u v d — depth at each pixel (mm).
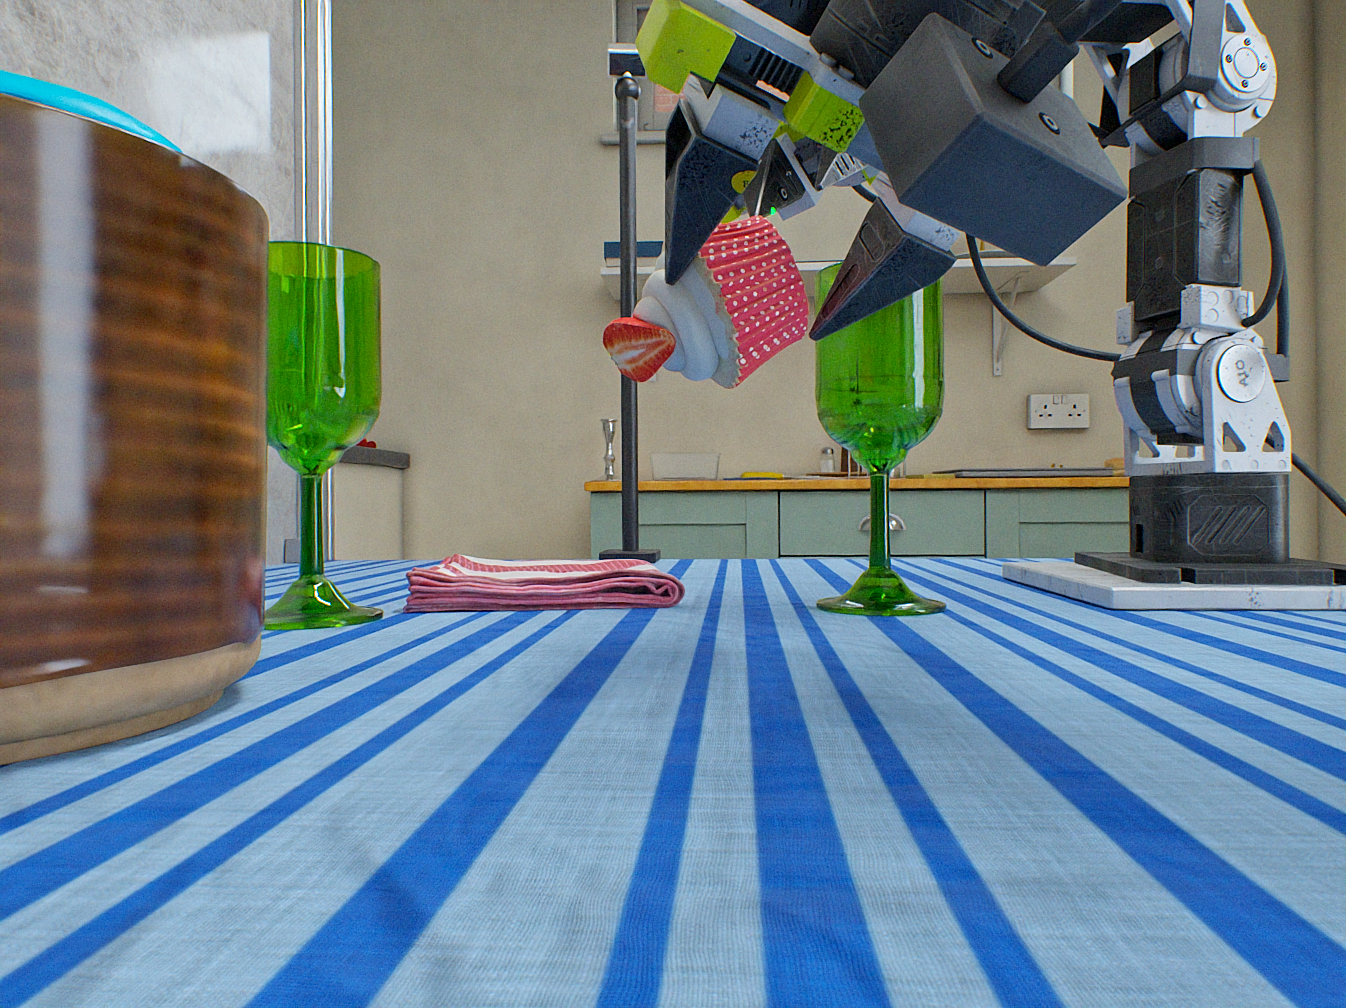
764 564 896
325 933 133
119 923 137
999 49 302
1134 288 617
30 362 213
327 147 1006
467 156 2387
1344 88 2148
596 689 305
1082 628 440
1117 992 116
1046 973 121
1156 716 262
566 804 189
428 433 2392
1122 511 1897
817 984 118
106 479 227
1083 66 2293
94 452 224
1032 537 1915
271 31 941
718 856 161
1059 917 137
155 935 133
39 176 214
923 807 186
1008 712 268
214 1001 115
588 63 2368
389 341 2398
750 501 1943
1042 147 237
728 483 1925
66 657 220
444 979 120
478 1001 115
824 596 594
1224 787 197
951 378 2311
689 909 140
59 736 229
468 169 2387
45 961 126
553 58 2374
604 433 1987
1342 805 185
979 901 142
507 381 2380
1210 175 568
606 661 358
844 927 134
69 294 219
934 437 2314
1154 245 600
